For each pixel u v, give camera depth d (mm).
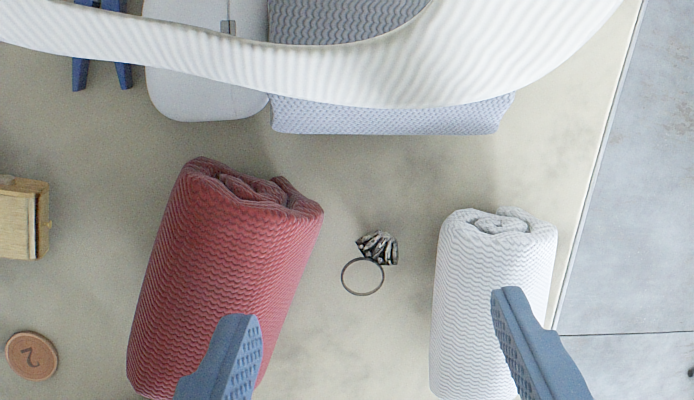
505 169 251
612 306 1525
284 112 149
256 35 153
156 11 129
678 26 1312
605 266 1456
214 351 120
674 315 1701
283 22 135
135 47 75
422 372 261
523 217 245
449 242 204
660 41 1298
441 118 182
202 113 151
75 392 156
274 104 145
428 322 254
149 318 137
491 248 206
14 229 117
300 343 217
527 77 95
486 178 246
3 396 134
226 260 145
